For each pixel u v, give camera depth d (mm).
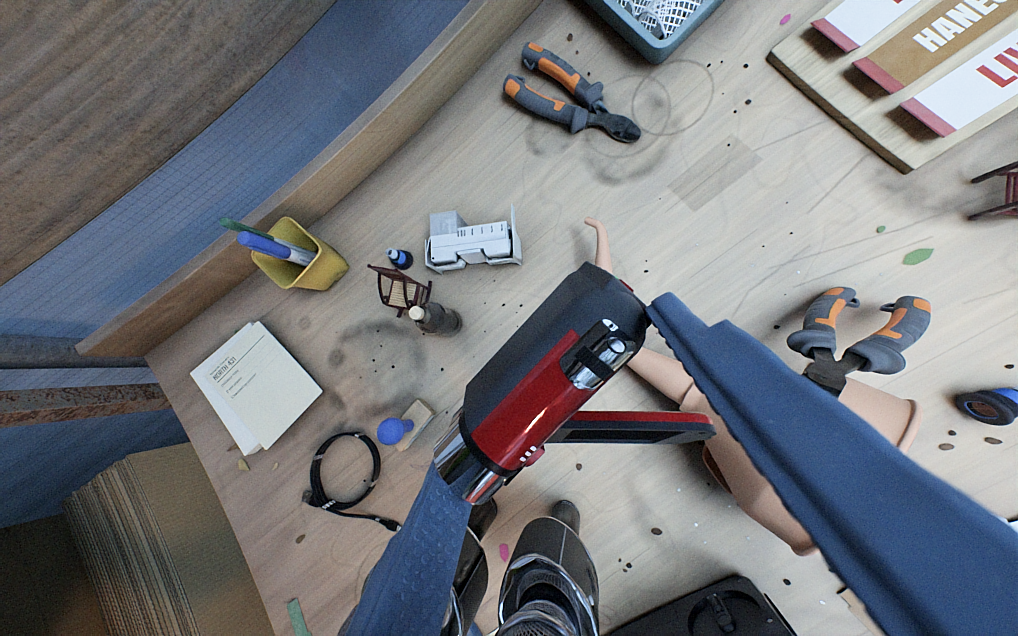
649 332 446
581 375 142
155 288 536
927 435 387
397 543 141
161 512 709
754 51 462
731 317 430
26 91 371
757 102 454
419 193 540
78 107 393
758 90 456
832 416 65
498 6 493
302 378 524
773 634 325
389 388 513
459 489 156
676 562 414
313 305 556
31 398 550
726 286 435
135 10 365
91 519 722
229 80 432
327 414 528
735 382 82
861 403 292
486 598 452
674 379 380
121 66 386
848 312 410
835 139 433
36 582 681
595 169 486
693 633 369
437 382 498
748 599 371
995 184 402
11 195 420
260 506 531
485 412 154
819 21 432
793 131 442
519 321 483
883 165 421
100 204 461
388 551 142
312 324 552
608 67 499
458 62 513
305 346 550
